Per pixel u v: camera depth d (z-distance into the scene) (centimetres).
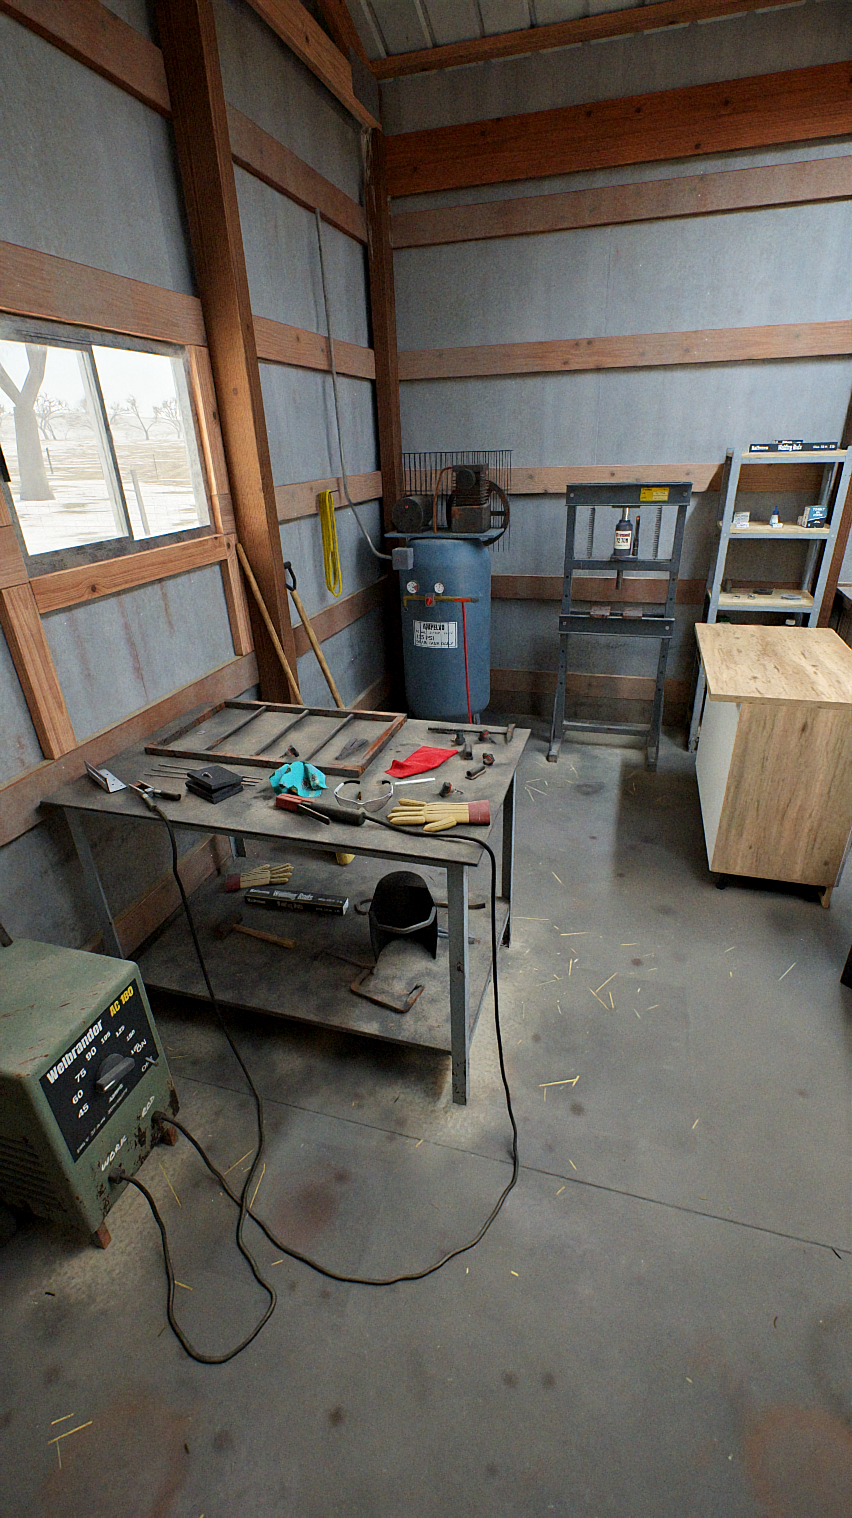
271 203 262.3
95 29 172.3
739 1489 116.5
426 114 324.8
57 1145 134.7
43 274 164.9
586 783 353.5
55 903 193.0
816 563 360.8
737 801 248.0
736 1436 122.7
